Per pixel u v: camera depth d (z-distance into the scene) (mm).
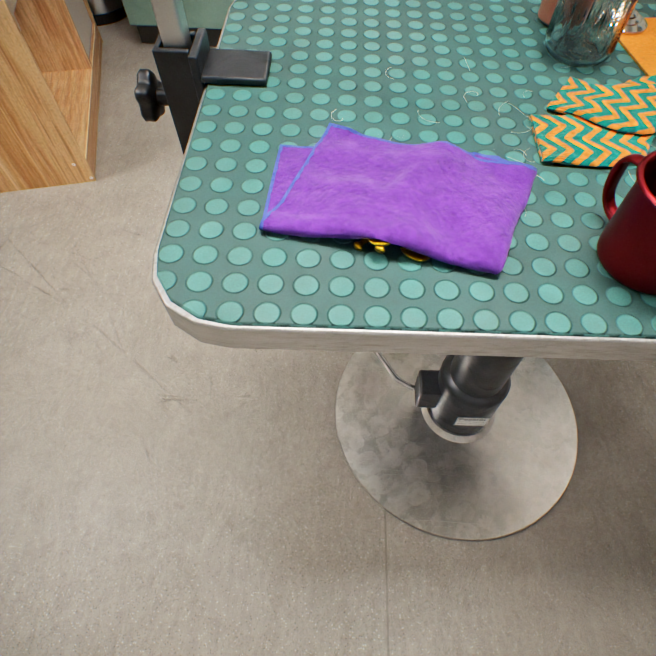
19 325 1276
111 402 1171
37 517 1027
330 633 937
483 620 959
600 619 968
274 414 1172
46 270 1376
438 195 414
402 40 584
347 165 449
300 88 522
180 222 410
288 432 1149
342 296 375
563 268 400
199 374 1221
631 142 484
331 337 366
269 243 401
